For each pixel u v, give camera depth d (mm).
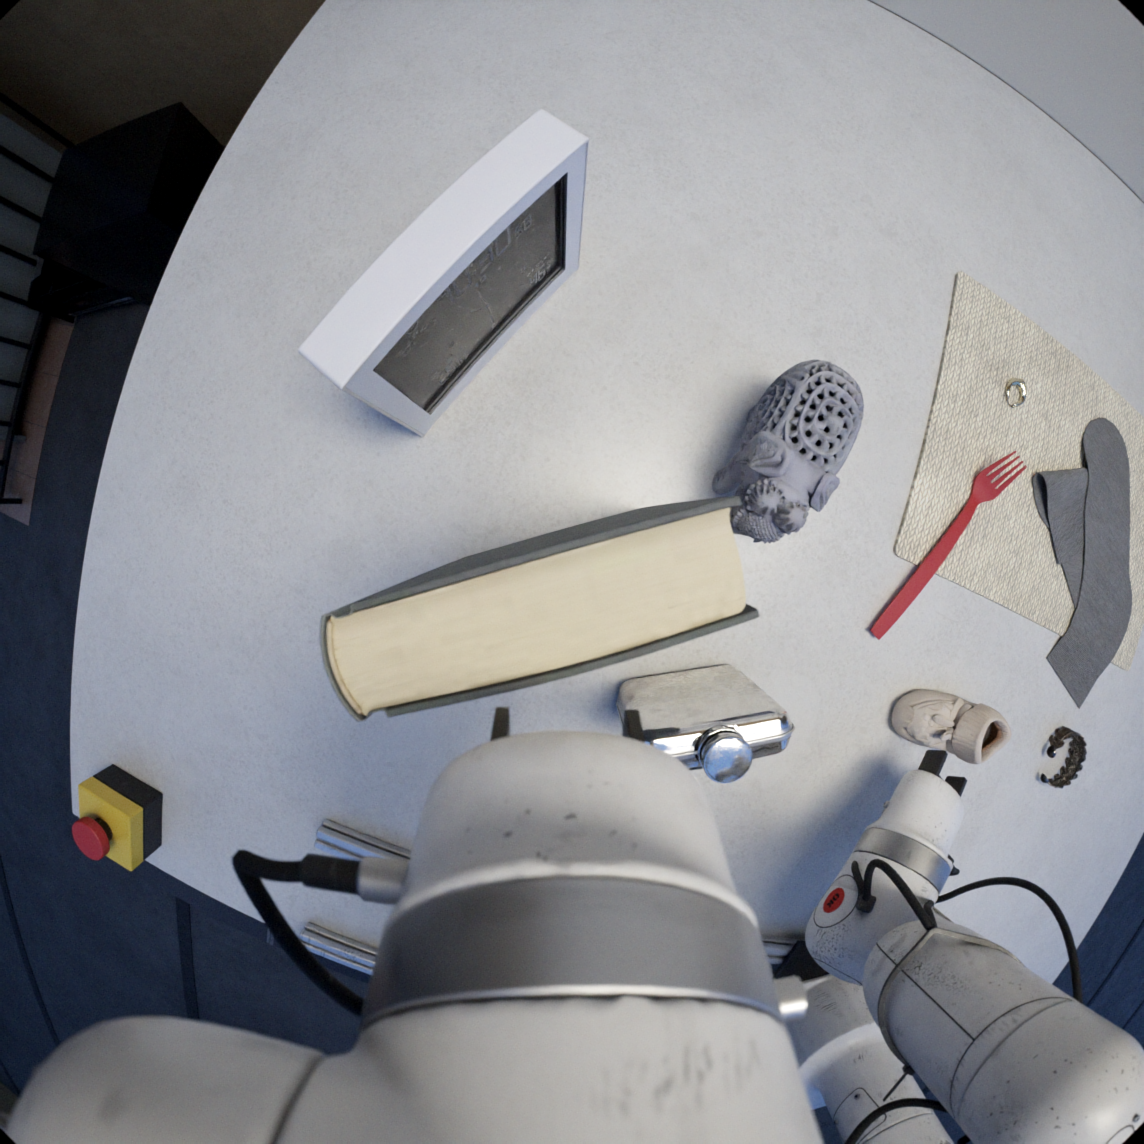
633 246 372
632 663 403
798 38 347
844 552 398
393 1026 60
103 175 639
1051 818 432
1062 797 429
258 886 110
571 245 323
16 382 967
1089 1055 93
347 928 426
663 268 374
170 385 375
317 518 389
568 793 110
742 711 303
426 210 219
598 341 379
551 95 356
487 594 177
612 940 67
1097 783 430
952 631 406
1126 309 376
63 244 663
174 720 404
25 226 802
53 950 1282
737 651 404
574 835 99
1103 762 427
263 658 399
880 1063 306
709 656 404
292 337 374
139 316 1075
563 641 179
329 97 350
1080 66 255
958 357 378
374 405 273
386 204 364
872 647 406
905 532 393
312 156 357
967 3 273
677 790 119
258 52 666
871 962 241
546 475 389
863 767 417
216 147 784
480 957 66
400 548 392
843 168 364
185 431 379
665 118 359
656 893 76
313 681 401
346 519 389
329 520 389
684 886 80
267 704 403
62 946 1277
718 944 71
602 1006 57
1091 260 370
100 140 627
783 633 403
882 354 382
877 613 403
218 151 795
